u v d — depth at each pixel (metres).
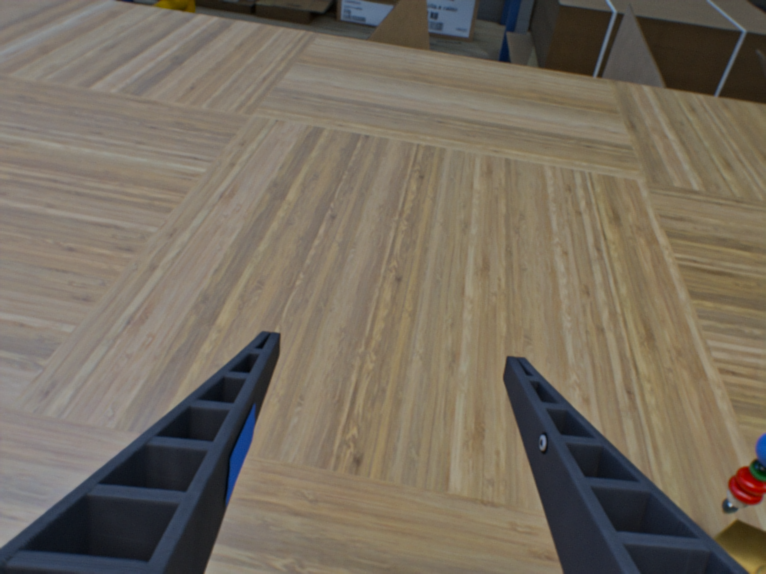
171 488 0.087
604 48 2.052
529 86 0.533
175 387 0.232
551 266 0.322
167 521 0.074
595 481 0.088
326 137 0.411
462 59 0.570
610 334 0.284
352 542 0.191
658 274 0.327
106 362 0.237
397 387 0.244
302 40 0.562
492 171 0.399
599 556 0.076
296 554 0.186
